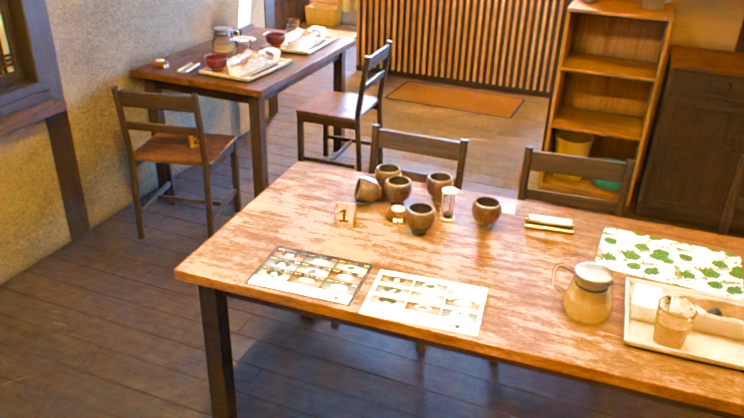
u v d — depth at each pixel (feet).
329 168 7.991
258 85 10.235
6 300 9.027
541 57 17.112
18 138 9.128
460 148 8.296
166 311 8.915
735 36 11.308
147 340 8.377
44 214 9.827
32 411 7.268
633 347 5.187
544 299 5.723
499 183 12.758
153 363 8.009
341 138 13.361
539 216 6.827
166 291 9.319
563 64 11.570
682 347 5.174
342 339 8.510
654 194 11.530
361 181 7.036
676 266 6.250
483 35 17.424
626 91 12.306
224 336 6.440
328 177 7.766
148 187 11.948
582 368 4.980
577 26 12.137
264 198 7.246
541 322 5.435
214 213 10.394
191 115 12.716
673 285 5.972
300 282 5.838
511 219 6.985
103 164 10.766
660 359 5.070
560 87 12.092
